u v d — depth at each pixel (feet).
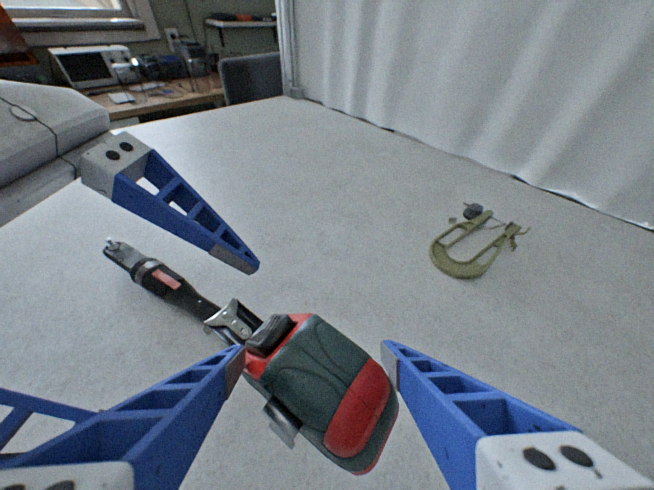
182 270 1.163
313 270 1.200
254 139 2.213
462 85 1.898
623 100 1.410
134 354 0.891
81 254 1.201
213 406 0.260
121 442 0.188
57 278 1.099
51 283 1.080
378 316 1.044
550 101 1.632
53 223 1.341
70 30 4.238
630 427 0.807
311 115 2.716
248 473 0.687
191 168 1.812
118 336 0.933
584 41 1.419
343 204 1.590
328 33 2.487
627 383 0.903
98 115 0.325
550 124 1.688
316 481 0.682
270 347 0.339
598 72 1.422
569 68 1.506
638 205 1.544
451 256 1.311
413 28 1.984
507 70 1.714
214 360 0.320
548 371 0.919
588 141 1.580
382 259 1.273
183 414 0.201
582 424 0.806
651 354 0.985
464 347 0.968
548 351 0.973
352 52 2.410
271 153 2.039
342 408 0.286
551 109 1.650
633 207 1.562
